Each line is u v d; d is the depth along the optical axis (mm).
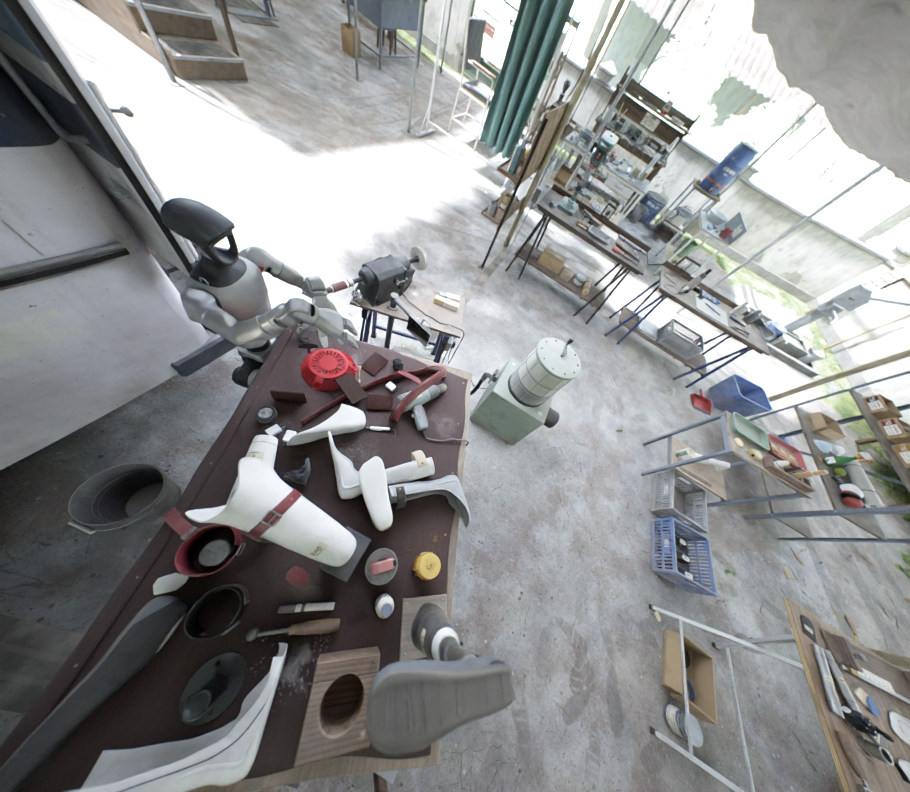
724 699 1895
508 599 1732
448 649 594
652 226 6211
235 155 2831
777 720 1951
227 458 883
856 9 553
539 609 1765
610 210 2970
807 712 2046
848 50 651
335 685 722
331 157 3383
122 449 1489
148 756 616
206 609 723
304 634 740
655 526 2304
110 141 761
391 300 1470
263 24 4291
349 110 4071
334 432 976
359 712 675
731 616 2199
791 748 1901
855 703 1270
